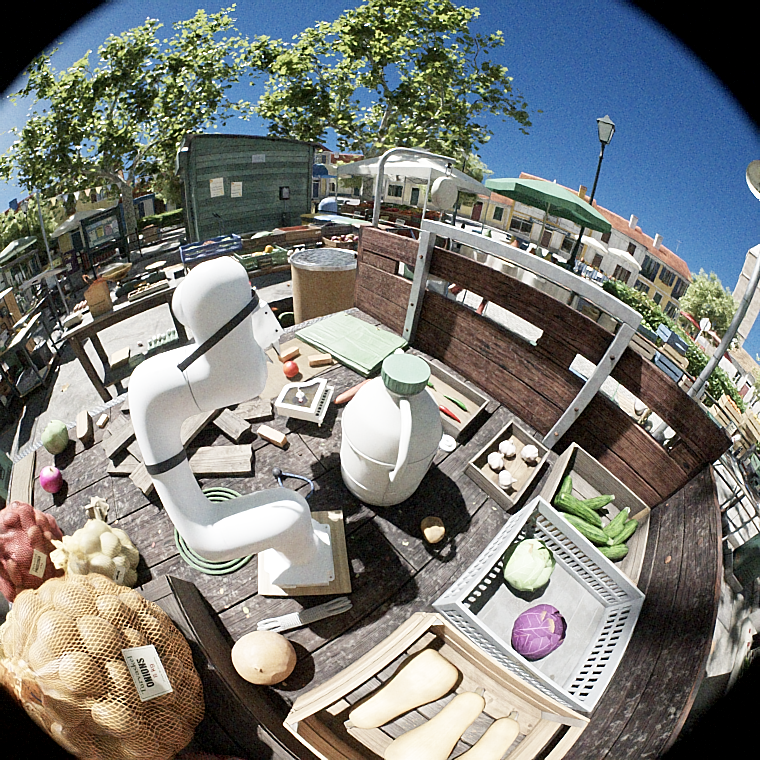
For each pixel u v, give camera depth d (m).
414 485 0.546
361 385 0.849
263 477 0.619
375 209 1.043
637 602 0.252
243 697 0.189
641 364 0.456
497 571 0.469
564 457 0.638
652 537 0.391
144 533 0.436
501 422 0.834
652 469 0.475
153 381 0.212
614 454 0.587
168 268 4.042
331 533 0.519
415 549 0.520
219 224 3.753
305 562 0.400
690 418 0.350
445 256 0.835
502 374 0.856
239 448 0.650
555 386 0.707
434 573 0.477
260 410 0.757
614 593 0.321
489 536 0.542
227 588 0.401
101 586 0.188
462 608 0.318
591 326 0.548
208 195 3.322
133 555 0.363
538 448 0.714
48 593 0.088
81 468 0.494
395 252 1.000
